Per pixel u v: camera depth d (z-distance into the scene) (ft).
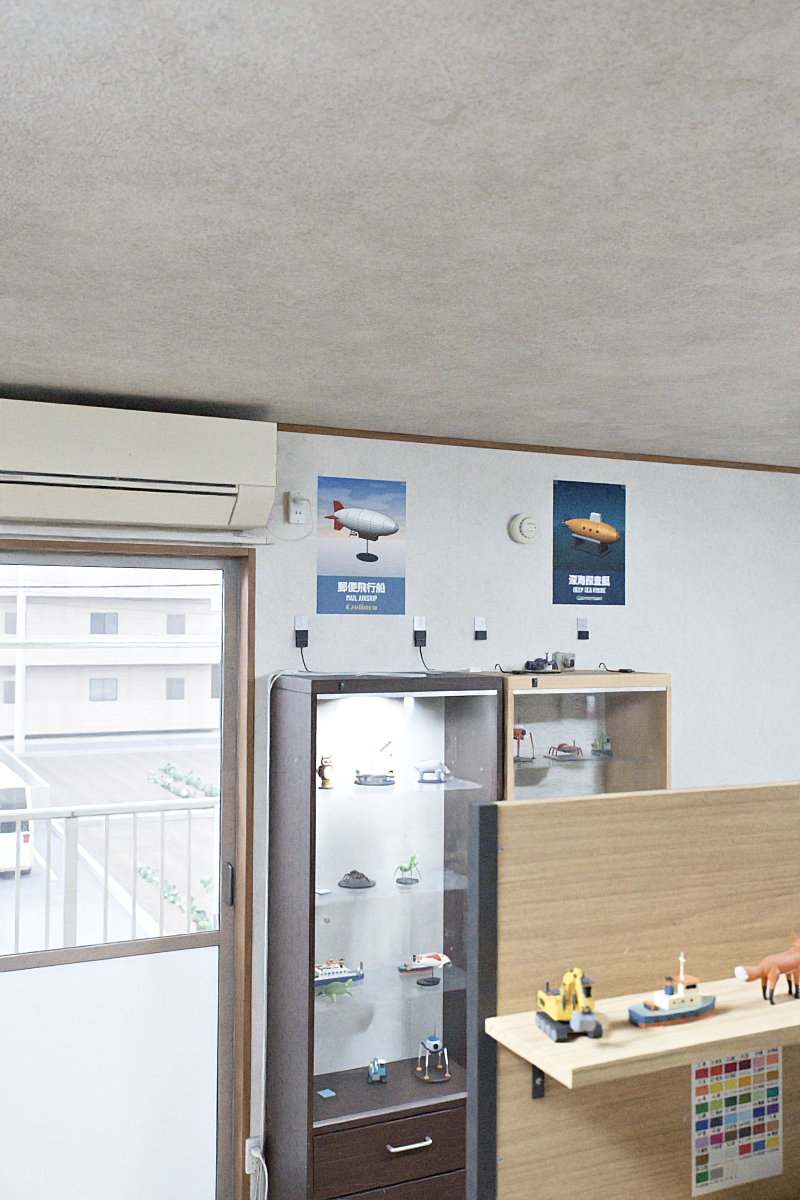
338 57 3.894
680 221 5.457
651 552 13.052
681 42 3.782
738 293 6.640
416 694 10.468
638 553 12.972
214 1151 11.070
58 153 4.716
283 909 10.564
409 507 11.717
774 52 3.847
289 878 10.432
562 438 11.905
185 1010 10.962
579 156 4.704
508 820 4.270
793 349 7.987
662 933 4.574
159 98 4.211
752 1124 4.760
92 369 8.778
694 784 13.280
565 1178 4.359
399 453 11.674
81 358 8.411
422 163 4.785
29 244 5.862
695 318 7.187
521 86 4.095
